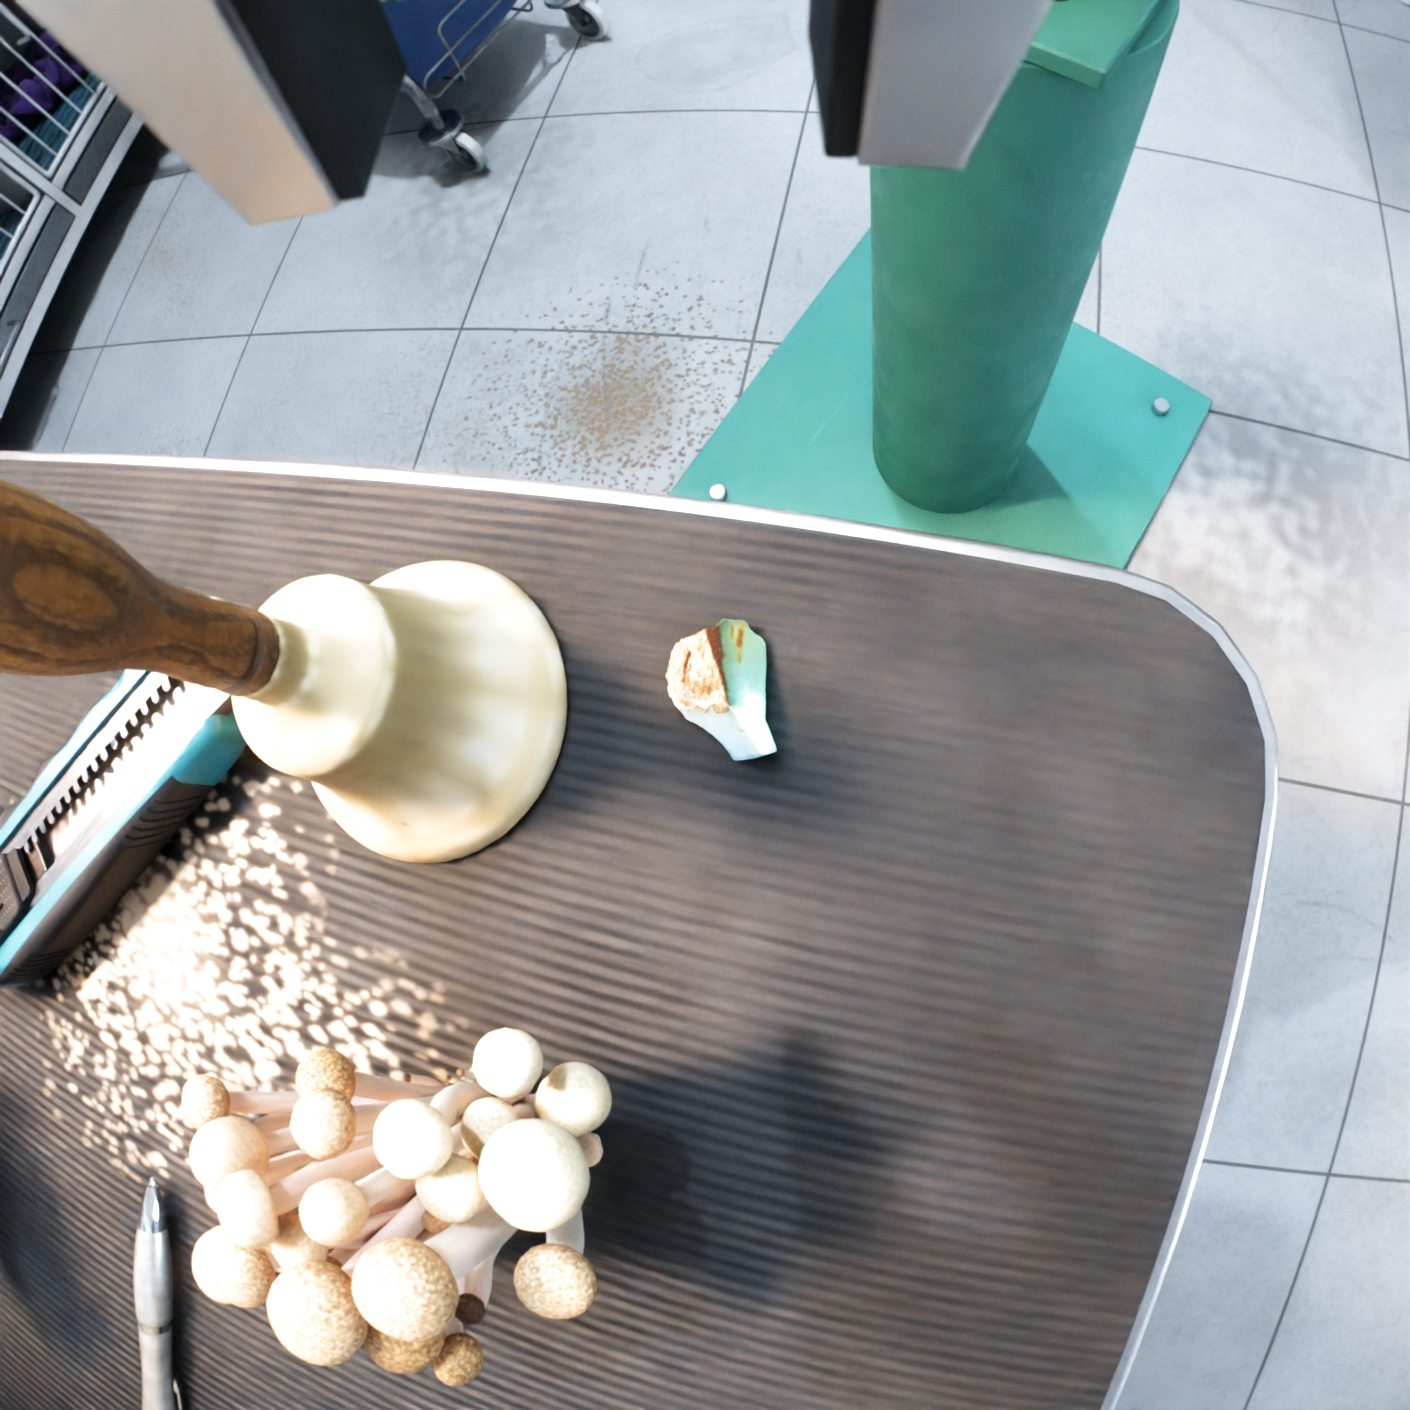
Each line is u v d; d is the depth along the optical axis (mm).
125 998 217
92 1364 200
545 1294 111
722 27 997
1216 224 800
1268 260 780
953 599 186
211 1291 126
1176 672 172
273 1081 202
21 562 80
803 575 194
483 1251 119
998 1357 153
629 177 972
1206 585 746
